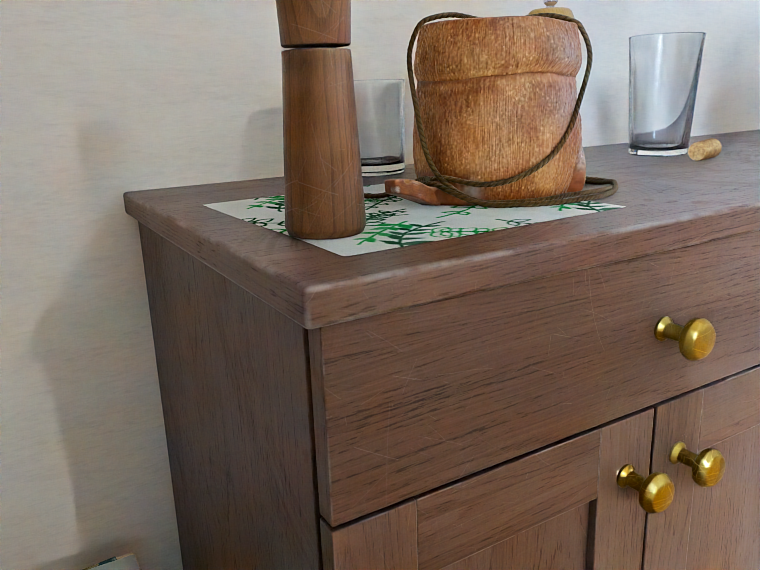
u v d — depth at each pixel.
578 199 0.553
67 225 0.709
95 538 0.798
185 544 0.807
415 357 0.405
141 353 0.778
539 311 0.451
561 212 0.516
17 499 0.743
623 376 0.512
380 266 0.379
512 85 0.527
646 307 0.508
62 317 0.726
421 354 0.407
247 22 0.759
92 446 0.772
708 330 0.492
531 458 0.479
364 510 0.410
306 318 0.349
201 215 0.559
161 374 0.761
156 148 0.738
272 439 0.463
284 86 0.434
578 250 0.440
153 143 0.735
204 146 0.764
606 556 0.551
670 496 0.513
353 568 0.415
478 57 0.524
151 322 0.760
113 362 0.764
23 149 0.674
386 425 0.405
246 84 0.774
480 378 0.436
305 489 0.424
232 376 0.521
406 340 0.399
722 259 0.545
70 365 0.741
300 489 0.432
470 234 0.450
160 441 0.813
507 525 0.481
